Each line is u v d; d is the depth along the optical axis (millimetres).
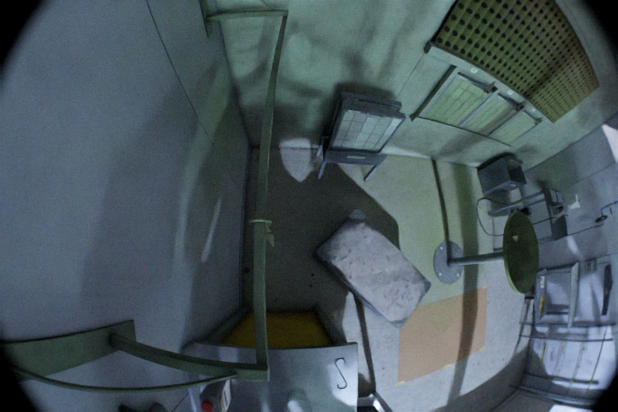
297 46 845
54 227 135
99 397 107
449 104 1134
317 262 1565
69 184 168
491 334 1508
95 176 232
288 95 1201
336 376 575
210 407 343
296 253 1566
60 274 135
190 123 619
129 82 272
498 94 924
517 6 288
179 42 411
